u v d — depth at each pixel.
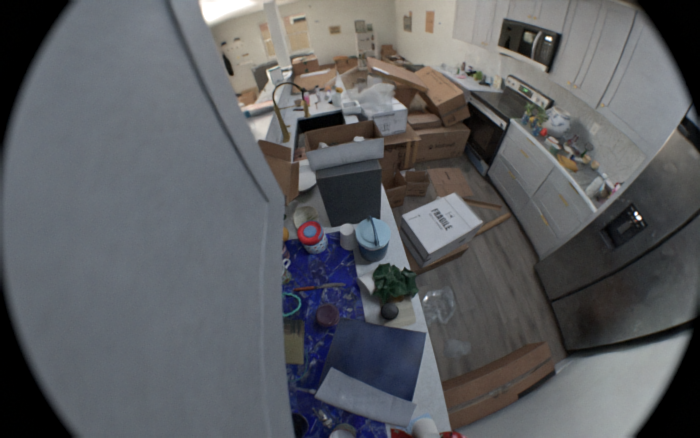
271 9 1.662
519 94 1.775
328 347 0.680
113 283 0.066
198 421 0.081
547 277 1.329
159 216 0.115
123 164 0.082
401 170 2.485
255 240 0.280
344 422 0.505
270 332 0.242
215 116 0.203
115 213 0.076
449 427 0.449
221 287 0.177
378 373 0.608
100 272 0.059
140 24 0.066
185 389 0.088
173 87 0.125
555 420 0.427
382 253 0.820
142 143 0.098
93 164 0.059
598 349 0.750
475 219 1.430
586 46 0.631
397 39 4.810
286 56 2.246
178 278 0.123
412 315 0.723
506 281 1.559
